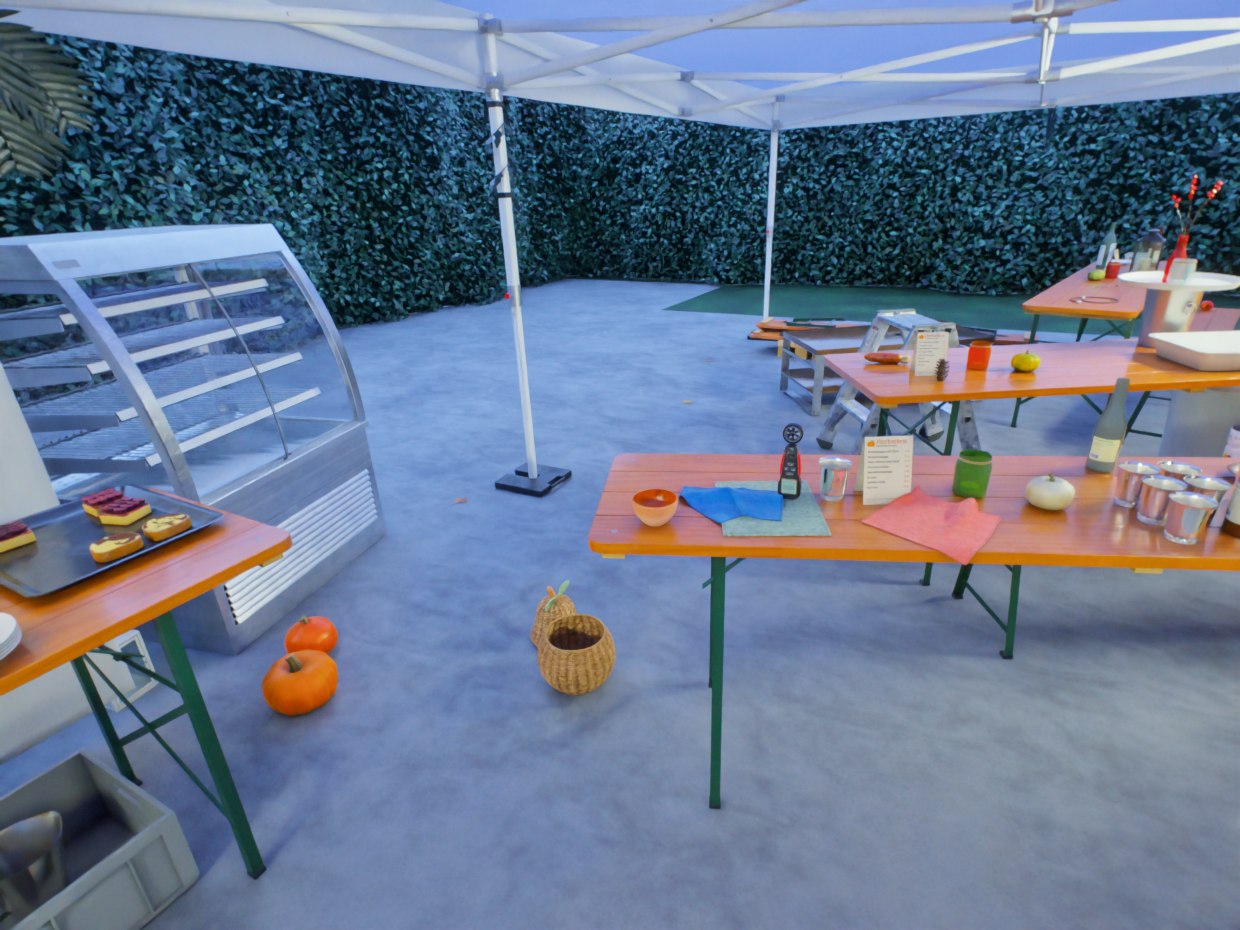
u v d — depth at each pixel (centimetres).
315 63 220.0
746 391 494.5
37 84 153.3
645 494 148.4
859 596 250.2
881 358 258.3
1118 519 140.1
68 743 197.8
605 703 203.6
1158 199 737.3
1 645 108.4
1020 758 179.7
